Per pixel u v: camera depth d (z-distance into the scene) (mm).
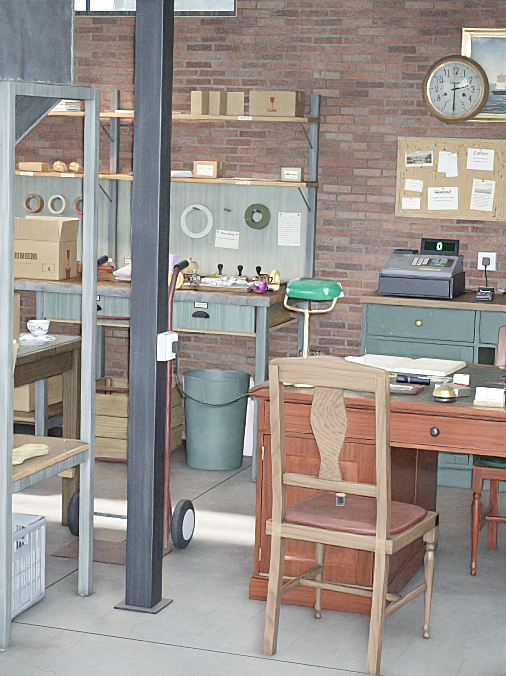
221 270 7950
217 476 7433
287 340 8027
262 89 7907
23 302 8507
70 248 7743
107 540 6233
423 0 7582
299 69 7829
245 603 5459
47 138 8339
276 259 7945
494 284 7632
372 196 7783
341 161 7813
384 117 7716
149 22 5086
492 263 7581
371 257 7824
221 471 7544
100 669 4757
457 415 5172
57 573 5757
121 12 8182
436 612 5420
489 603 5541
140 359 5243
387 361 6020
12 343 4801
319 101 7765
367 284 7846
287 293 5512
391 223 7766
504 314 7151
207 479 7364
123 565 5886
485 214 7591
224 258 8038
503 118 7500
